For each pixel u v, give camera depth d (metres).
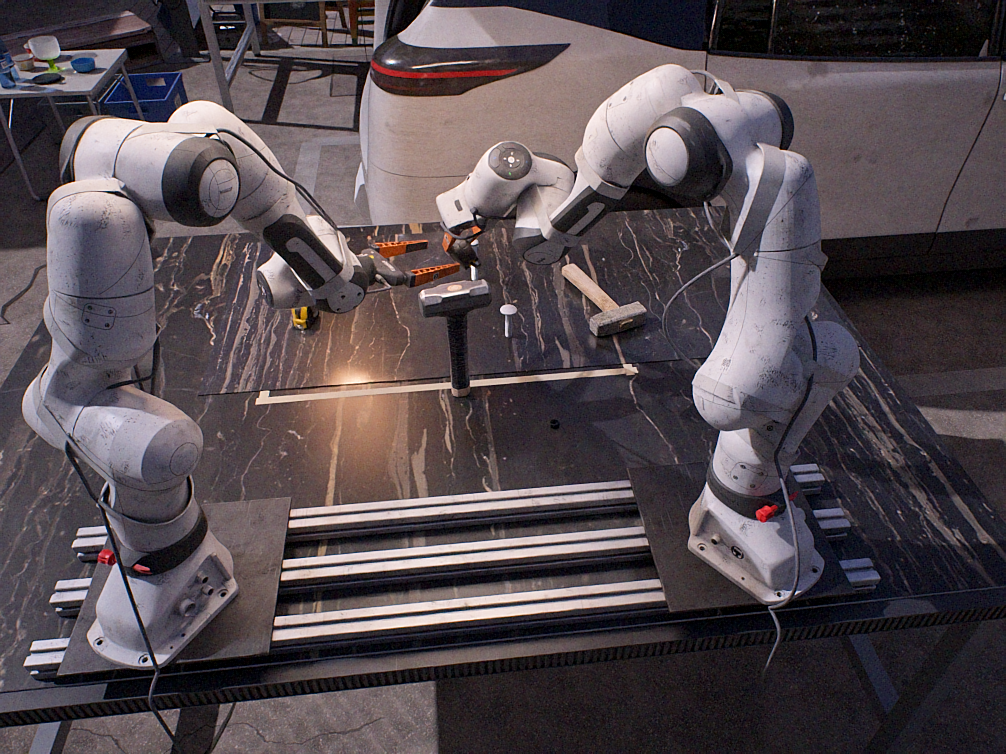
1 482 1.394
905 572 1.245
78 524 1.320
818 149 2.525
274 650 1.125
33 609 1.193
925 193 2.714
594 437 1.483
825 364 1.008
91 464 0.928
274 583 1.175
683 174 0.921
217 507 1.290
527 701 1.895
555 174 1.266
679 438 1.481
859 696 1.904
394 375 1.621
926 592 1.216
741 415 0.971
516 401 1.563
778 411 0.989
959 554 1.272
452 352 1.497
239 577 1.184
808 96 2.393
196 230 3.682
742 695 1.906
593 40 2.255
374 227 2.110
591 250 2.012
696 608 1.142
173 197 0.856
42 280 3.347
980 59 2.423
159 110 4.385
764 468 1.090
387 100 2.284
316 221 1.268
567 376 1.623
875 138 2.523
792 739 1.823
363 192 3.252
